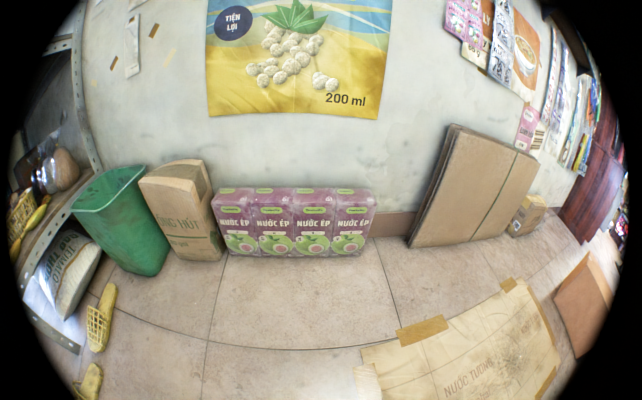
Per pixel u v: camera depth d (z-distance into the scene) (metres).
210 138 0.370
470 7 0.168
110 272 0.352
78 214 0.204
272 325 0.362
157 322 0.298
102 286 0.301
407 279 0.471
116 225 0.259
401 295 0.431
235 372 0.259
